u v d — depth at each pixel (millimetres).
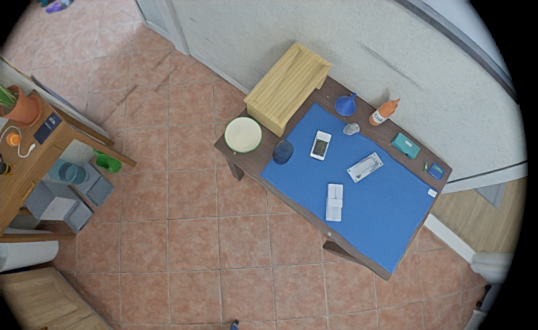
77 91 1921
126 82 1927
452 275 1589
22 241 1206
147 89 1910
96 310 1571
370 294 1580
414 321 1532
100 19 2078
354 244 923
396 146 993
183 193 1736
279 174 983
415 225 934
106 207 1721
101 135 1645
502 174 792
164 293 1598
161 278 1618
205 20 1403
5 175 976
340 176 979
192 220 1697
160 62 1960
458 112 776
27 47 2049
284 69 923
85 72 1958
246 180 1751
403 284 1588
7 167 924
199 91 1900
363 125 1024
